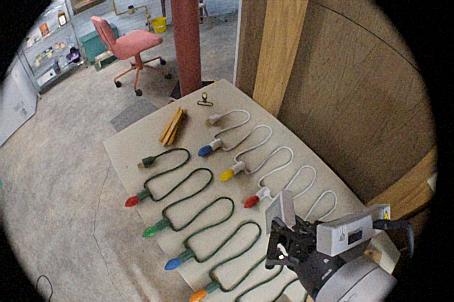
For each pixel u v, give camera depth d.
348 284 0.115
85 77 2.172
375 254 0.335
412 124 0.269
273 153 0.515
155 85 1.968
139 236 1.174
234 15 3.280
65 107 1.862
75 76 2.223
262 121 0.578
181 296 0.973
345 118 0.449
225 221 0.424
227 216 0.430
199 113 0.593
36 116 1.826
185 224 0.420
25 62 1.645
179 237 0.403
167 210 0.436
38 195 1.267
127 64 2.249
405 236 0.395
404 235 0.399
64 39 1.944
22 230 1.058
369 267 0.117
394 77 0.263
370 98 0.350
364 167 0.459
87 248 1.089
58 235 1.106
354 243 0.126
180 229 0.409
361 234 0.128
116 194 1.326
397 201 0.324
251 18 0.505
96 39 2.092
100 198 1.303
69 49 2.132
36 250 0.994
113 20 2.299
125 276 1.016
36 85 2.061
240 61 0.677
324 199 0.446
